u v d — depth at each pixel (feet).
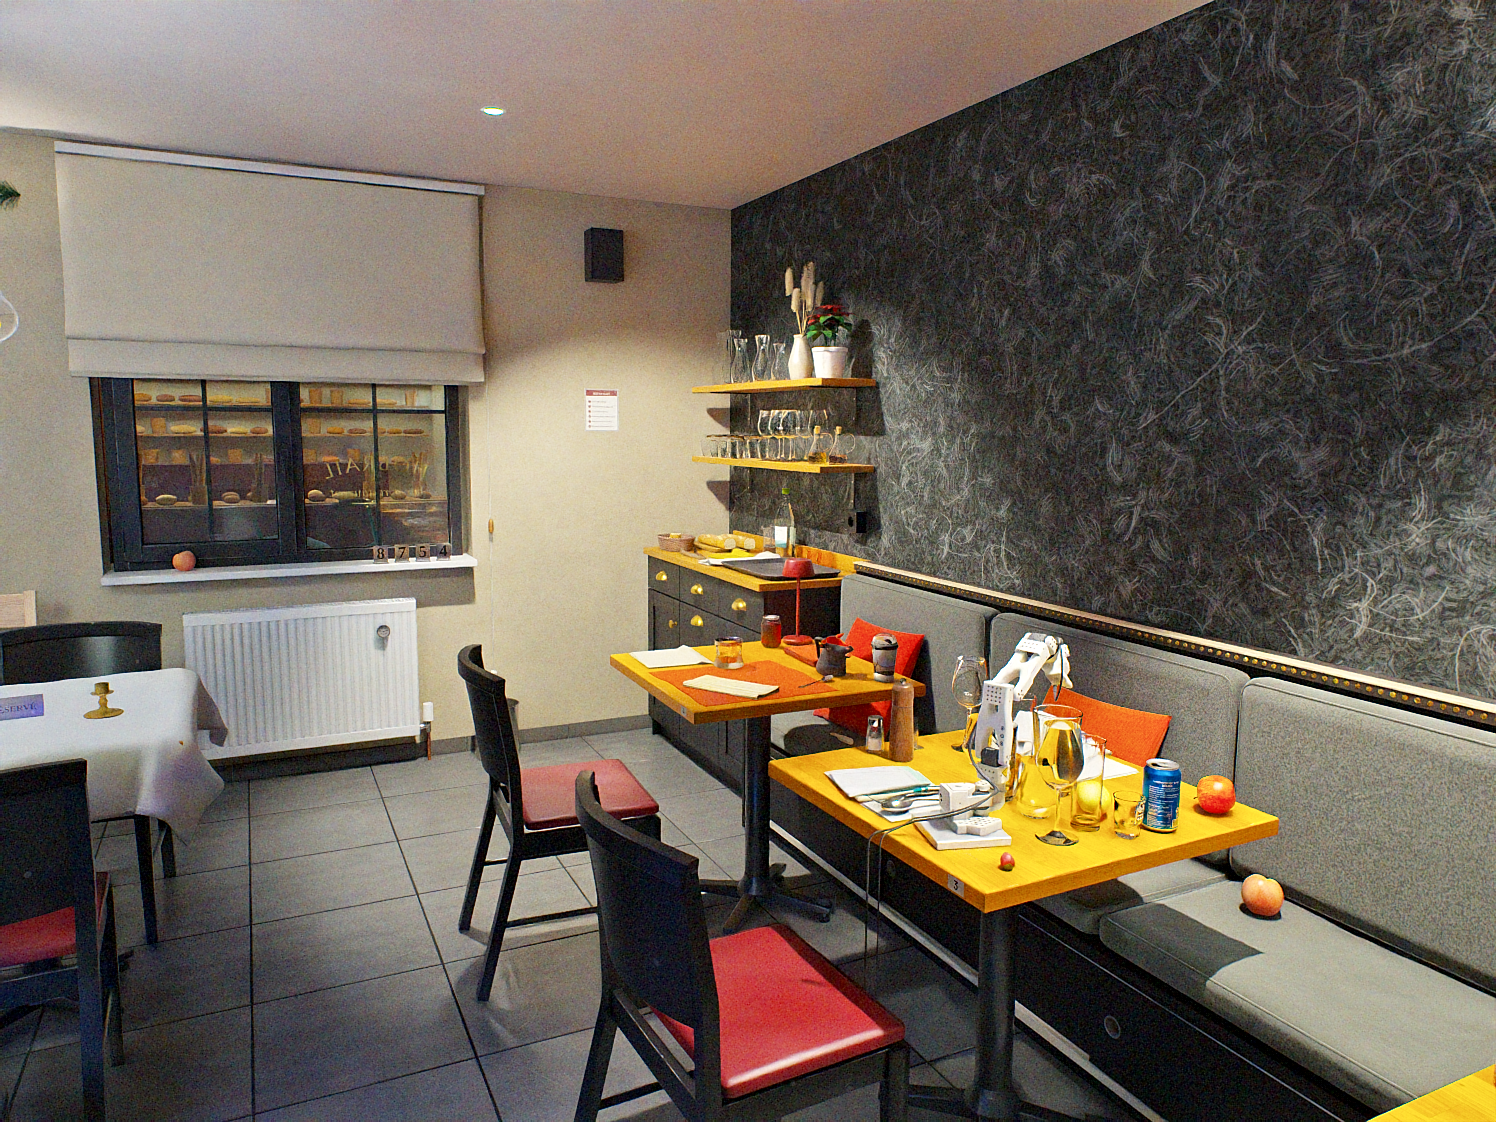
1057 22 8.471
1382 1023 5.761
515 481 14.991
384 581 14.360
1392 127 6.828
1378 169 6.925
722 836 12.070
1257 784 7.348
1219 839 6.020
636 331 15.519
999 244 10.392
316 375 13.409
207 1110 7.210
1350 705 6.756
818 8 8.221
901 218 11.894
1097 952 7.146
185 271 12.739
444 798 13.224
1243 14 7.784
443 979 8.927
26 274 12.181
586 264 14.958
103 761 7.336
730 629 13.062
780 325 14.676
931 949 9.011
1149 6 8.135
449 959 9.262
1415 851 6.360
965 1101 7.001
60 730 7.817
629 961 5.434
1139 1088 6.927
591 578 15.669
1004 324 10.382
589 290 15.134
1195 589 8.434
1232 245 7.966
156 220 12.540
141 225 12.478
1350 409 7.180
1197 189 8.230
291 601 13.867
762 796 10.022
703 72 9.736
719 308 16.059
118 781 7.434
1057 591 9.881
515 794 8.451
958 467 11.163
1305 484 7.512
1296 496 7.581
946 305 11.217
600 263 14.792
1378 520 7.040
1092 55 9.158
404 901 10.378
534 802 8.932
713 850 11.672
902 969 9.147
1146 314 8.753
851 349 13.002
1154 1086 6.807
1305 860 7.037
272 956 9.291
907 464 12.022
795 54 9.246
